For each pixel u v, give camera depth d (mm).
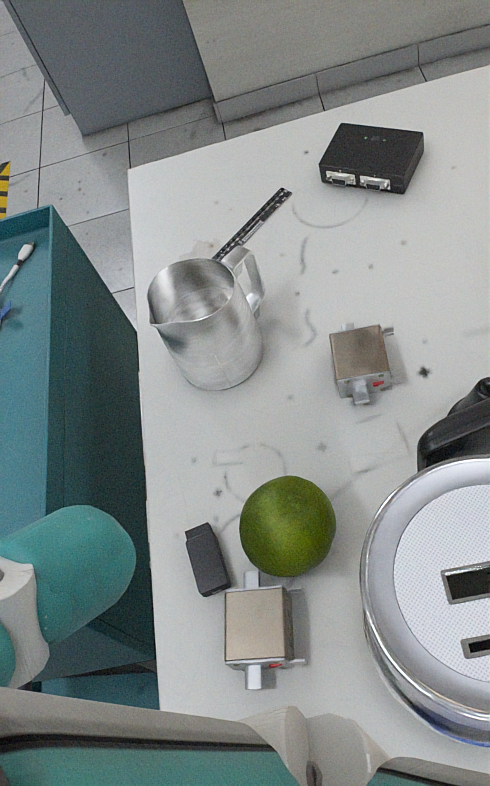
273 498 479
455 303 612
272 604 486
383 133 706
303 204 716
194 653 510
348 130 720
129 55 2000
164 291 600
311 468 563
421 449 419
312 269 669
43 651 112
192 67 2061
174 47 1999
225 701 488
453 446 417
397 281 638
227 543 547
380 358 567
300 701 477
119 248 1906
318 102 2023
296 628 502
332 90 2036
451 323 602
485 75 752
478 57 1966
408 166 676
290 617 497
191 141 2066
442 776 53
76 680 1208
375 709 464
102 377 807
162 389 638
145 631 746
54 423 646
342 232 684
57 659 696
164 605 534
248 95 2011
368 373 562
